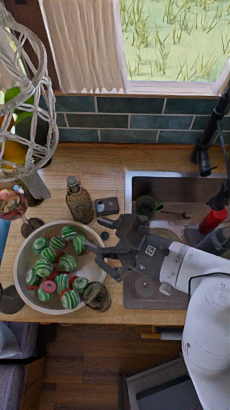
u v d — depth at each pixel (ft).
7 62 1.025
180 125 2.729
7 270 2.368
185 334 1.082
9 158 1.501
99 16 1.689
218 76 2.169
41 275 2.130
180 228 3.271
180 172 2.885
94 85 2.231
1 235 2.792
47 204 2.692
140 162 2.955
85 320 2.175
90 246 1.529
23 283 2.231
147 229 1.187
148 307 2.220
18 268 2.249
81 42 1.866
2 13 1.281
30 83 1.119
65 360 4.553
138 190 3.165
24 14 1.792
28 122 1.442
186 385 3.722
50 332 4.314
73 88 2.293
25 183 2.183
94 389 4.358
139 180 2.943
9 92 1.624
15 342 3.196
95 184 2.811
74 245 2.313
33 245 2.311
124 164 2.940
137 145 2.993
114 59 2.011
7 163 1.404
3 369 3.243
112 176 2.862
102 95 2.370
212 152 3.030
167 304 2.233
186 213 3.349
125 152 3.022
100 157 2.986
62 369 4.489
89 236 2.445
